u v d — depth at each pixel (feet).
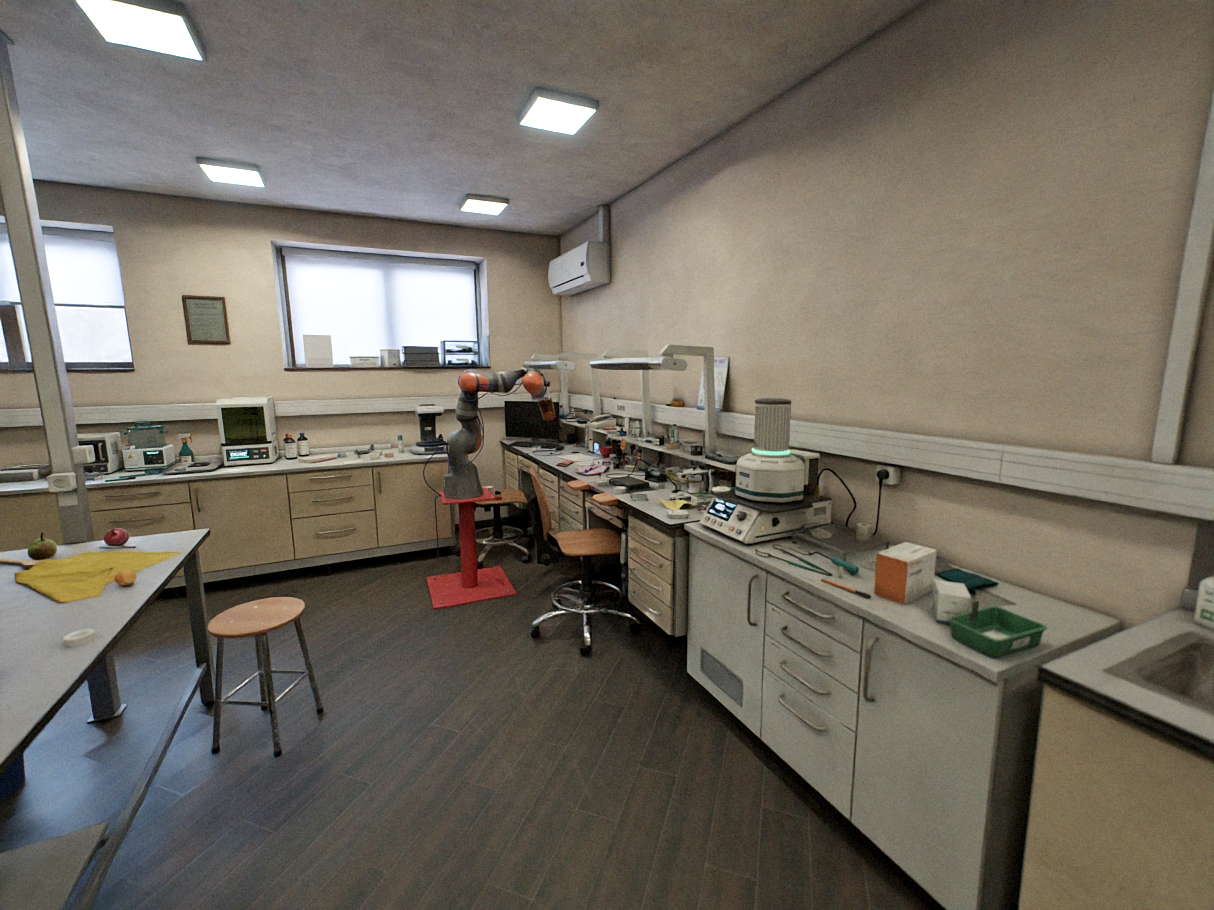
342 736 7.165
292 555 12.299
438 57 6.772
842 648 5.296
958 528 5.935
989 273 5.468
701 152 9.575
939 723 4.448
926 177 5.977
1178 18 4.183
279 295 13.824
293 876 5.230
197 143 9.352
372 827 5.757
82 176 10.981
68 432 7.016
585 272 13.024
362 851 5.479
